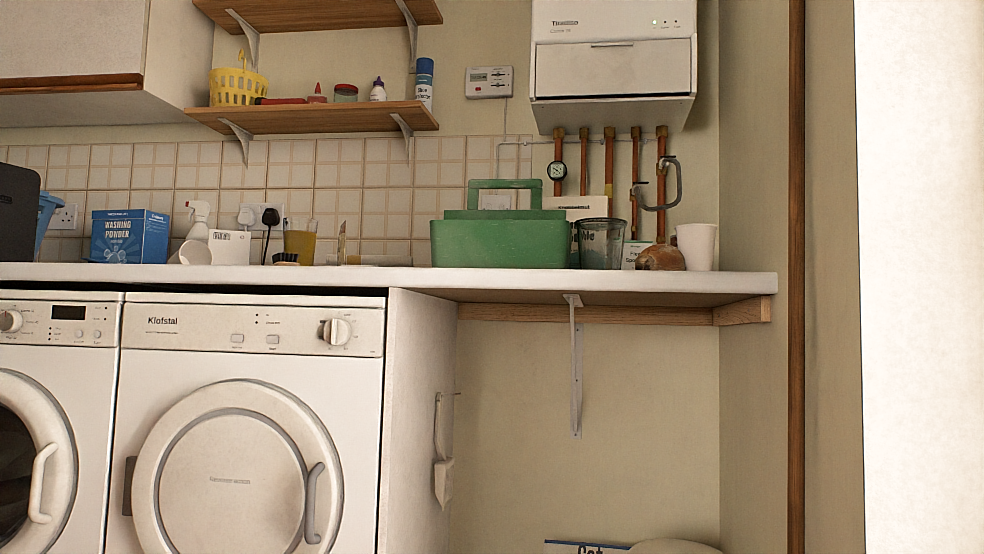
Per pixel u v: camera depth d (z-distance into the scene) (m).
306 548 1.279
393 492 1.323
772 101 1.250
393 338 1.319
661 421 1.772
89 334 1.436
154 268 1.401
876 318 0.815
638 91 1.566
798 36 1.027
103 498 1.398
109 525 1.389
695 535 1.731
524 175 1.893
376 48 2.015
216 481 1.323
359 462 1.312
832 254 0.916
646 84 1.564
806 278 1.029
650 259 1.290
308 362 1.350
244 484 1.312
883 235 0.823
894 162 0.829
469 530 1.830
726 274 1.206
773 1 1.253
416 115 1.824
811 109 1.017
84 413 1.424
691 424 1.759
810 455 0.997
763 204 1.308
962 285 0.803
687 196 1.817
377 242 1.947
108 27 1.807
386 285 1.315
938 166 0.820
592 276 1.245
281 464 1.304
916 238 0.816
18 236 1.670
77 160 2.146
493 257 1.368
